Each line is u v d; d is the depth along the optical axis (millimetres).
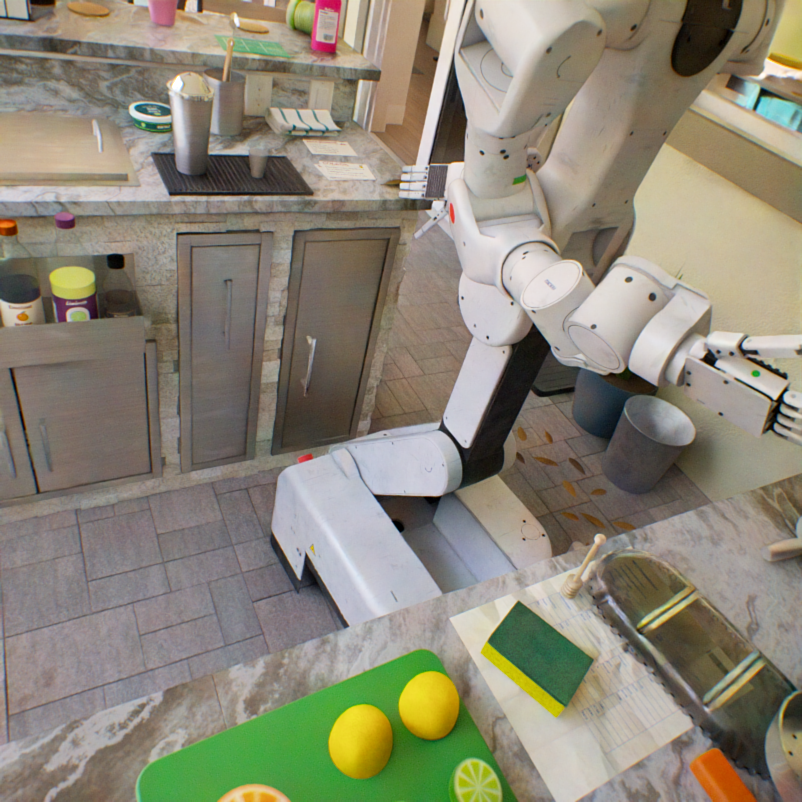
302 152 1679
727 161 2111
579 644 746
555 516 2177
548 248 813
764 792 661
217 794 542
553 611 773
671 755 670
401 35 4503
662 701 714
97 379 1561
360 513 1520
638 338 622
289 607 1721
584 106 892
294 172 1564
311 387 1901
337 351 1855
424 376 2608
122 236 1370
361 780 574
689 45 785
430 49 7057
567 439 2503
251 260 1539
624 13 709
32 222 1272
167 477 1884
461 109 5574
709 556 896
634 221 1044
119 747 569
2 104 1513
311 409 1961
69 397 1559
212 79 1566
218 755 565
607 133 873
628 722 687
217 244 1473
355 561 1417
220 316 1602
